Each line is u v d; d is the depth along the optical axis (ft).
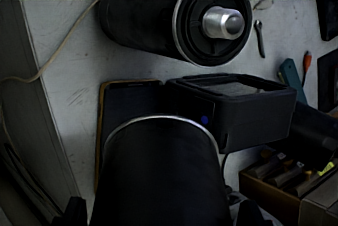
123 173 0.688
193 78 1.456
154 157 0.707
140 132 0.803
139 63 1.356
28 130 1.612
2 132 2.305
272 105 1.302
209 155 0.779
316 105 2.092
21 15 1.093
